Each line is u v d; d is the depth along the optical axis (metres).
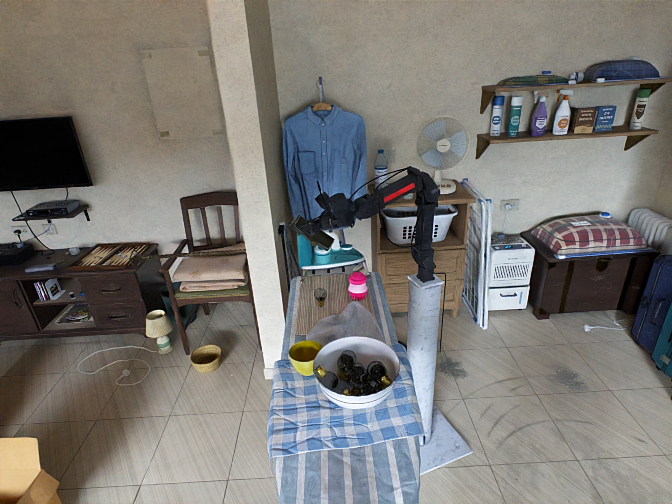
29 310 2.800
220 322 3.037
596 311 2.908
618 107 2.708
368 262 3.169
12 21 2.416
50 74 2.544
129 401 2.375
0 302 2.773
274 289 2.213
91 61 2.518
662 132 2.786
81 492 1.884
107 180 2.843
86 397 2.422
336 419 1.055
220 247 2.858
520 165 2.863
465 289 3.261
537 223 3.058
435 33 2.494
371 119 2.705
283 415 1.076
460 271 2.740
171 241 3.054
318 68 2.564
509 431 2.054
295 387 1.164
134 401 2.373
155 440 2.121
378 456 0.954
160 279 3.081
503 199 2.970
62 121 2.462
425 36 2.500
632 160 2.866
